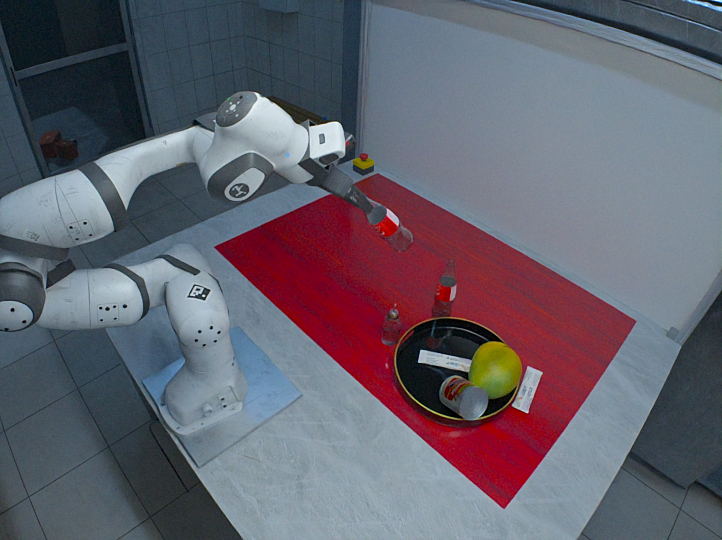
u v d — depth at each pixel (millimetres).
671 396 1485
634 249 1287
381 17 1618
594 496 904
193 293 790
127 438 1835
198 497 1667
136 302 762
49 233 576
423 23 1498
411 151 1822
